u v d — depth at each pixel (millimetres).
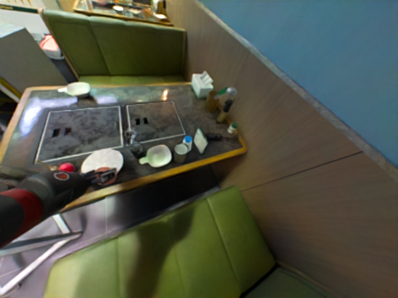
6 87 830
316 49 454
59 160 560
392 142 349
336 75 421
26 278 797
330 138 453
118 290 593
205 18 1012
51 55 1356
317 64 459
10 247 522
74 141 624
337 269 516
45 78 1049
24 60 899
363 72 370
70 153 589
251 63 697
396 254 370
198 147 732
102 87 865
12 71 842
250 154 851
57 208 249
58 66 1442
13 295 754
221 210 882
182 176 1375
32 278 802
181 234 756
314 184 531
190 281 655
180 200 1238
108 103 799
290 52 531
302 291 574
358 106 391
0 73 787
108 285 591
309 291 564
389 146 354
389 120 346
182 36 1398
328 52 427
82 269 600
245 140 869
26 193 212
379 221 387
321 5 420
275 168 692
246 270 731
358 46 368
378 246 399
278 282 664
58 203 247
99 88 853
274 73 591
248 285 699
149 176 607
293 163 595
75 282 574
